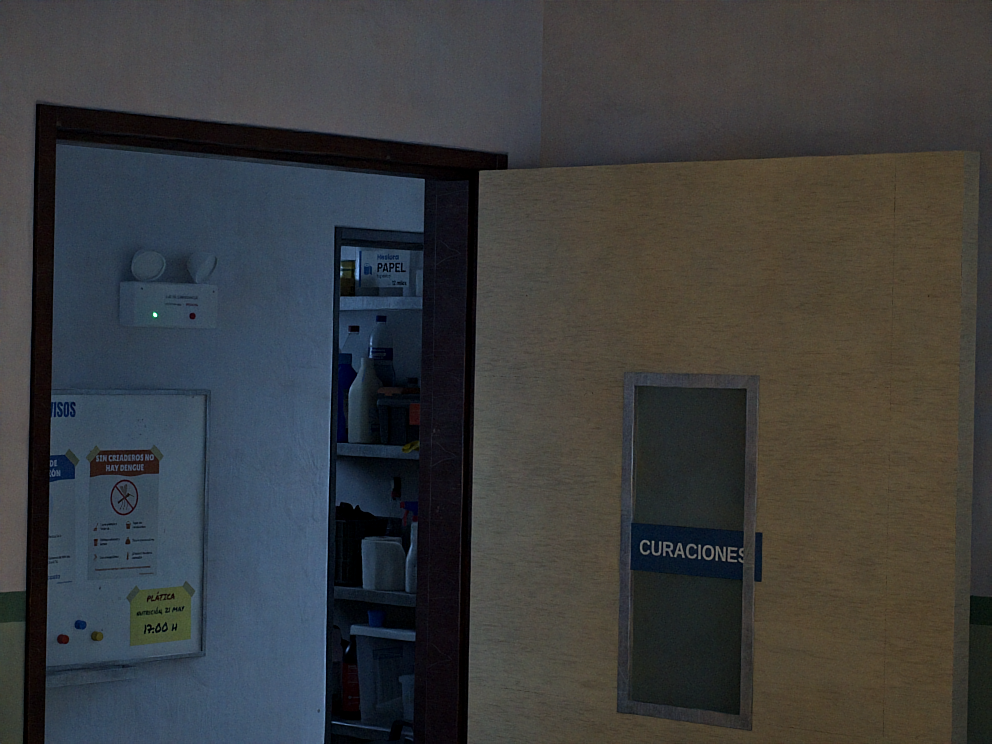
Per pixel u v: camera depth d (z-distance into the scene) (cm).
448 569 405.9
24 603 334.1
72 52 338.0
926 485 343.2
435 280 408.3
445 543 406.4
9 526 332.0
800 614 356.6
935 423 342.4
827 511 353.8
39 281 334.3
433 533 408.1
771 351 360.2
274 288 634.2
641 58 396.2
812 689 355.2
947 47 359.9
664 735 372.3
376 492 883.1
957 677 341.3
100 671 585.3
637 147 396.6
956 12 359.0
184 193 611.4
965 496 341.8
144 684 605.3
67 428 584.6
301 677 644.1
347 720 854.1
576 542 383.6
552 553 386.7
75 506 586.8
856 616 350.5
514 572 391.7
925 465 343.4
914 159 344.9
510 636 392.2
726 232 365.6
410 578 829.3
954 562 340.3
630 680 378.3
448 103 393.4
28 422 334.0
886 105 366.5
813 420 355.4
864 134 369.0
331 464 652.6
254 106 362.9
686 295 370.3
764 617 360.7
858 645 350.2
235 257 624.2
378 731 835.7
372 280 848.1
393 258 842.2
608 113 400.5
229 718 626.0
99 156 591.5
